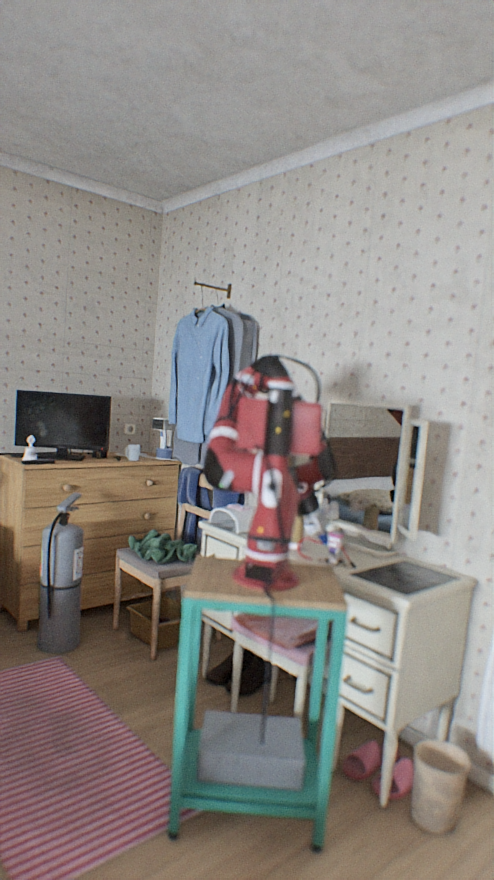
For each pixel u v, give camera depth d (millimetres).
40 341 3175
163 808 1767
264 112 2269
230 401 1949
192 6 1646
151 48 1878
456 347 2067
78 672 2570
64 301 3236
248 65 1939
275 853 1631
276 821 1758
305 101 2155
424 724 2171
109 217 3348
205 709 2356
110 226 3360
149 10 1678
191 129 2474
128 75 2060
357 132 2354
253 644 2176
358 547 2258
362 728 2302
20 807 1719
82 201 3228
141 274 3535
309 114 2256
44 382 3220
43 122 2501
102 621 3137
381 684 1805
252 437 1734
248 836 1688
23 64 2027
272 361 1960
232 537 2354
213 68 1974
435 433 2135
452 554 2083
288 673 2666
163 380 3582
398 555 2227
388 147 2284
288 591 1650
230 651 2900
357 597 1871
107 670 2610
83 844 1600
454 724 2075
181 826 1707
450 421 2088
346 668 1914
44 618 2725
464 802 1900
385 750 1831
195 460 3116
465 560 2044
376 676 1819
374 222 2341
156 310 3638
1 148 2829
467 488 2038
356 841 1698
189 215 3358
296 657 1994
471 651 2025
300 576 1793
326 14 1637
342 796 1893
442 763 1865
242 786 1698
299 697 2003
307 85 2039
